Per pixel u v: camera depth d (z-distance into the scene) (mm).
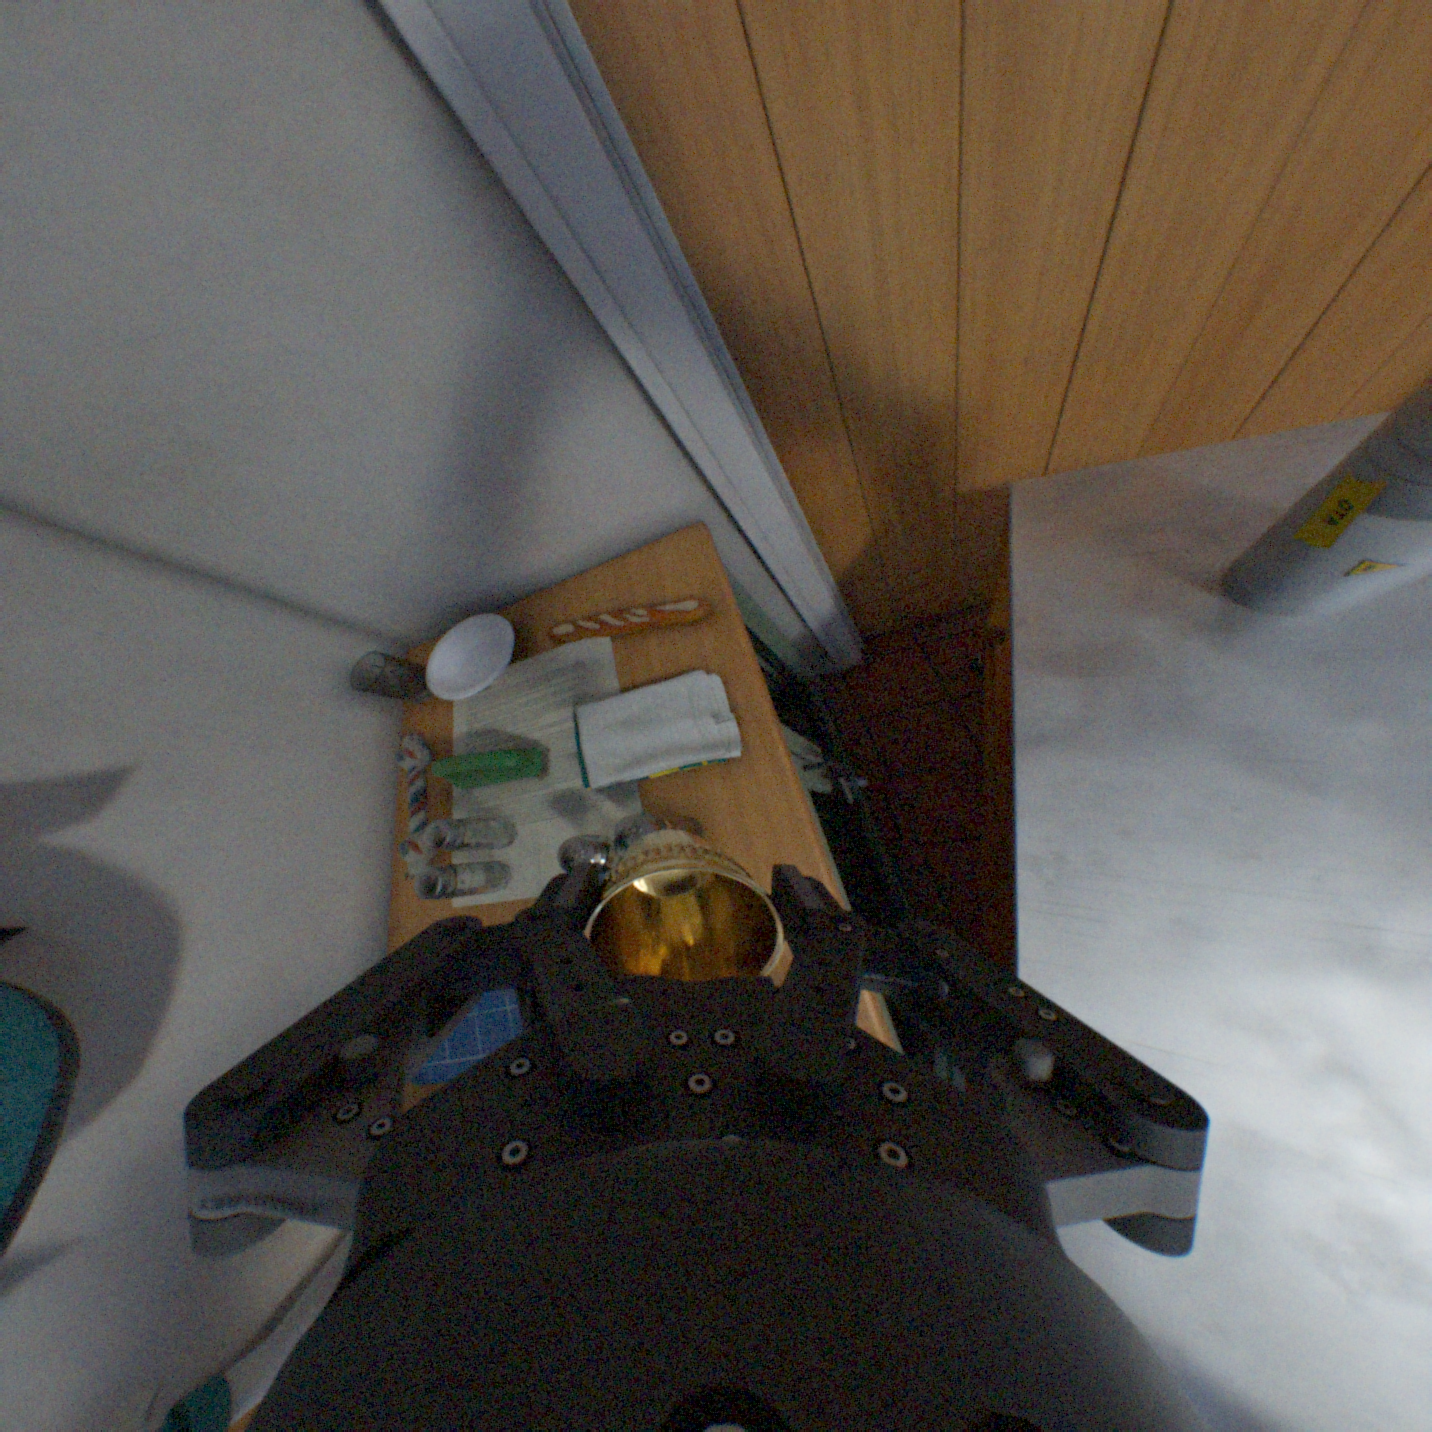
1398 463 257
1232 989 337
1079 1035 80
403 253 349
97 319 362
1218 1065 328
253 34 255
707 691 525
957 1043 96
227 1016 487
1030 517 509
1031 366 564
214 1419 270
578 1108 63
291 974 544
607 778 524
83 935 432
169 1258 400
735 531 694
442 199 325
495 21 253
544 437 508
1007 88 347
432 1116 63
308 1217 61
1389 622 362
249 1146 62
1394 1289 272
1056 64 339
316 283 359
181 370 403
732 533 697
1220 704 390
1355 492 282
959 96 348
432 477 537
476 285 373
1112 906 379
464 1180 55
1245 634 398
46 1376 339
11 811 426
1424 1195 278
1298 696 371
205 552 599
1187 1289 303
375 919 641
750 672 523
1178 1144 62
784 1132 62
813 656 1184
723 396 474
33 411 418
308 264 348
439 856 644
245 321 376
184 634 592
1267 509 419
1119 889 380
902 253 436
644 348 419
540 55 265
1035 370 569
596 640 647
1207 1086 327
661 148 353
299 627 719
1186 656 410
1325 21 336
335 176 308
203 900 508
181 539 575
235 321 375
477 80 270
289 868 584
